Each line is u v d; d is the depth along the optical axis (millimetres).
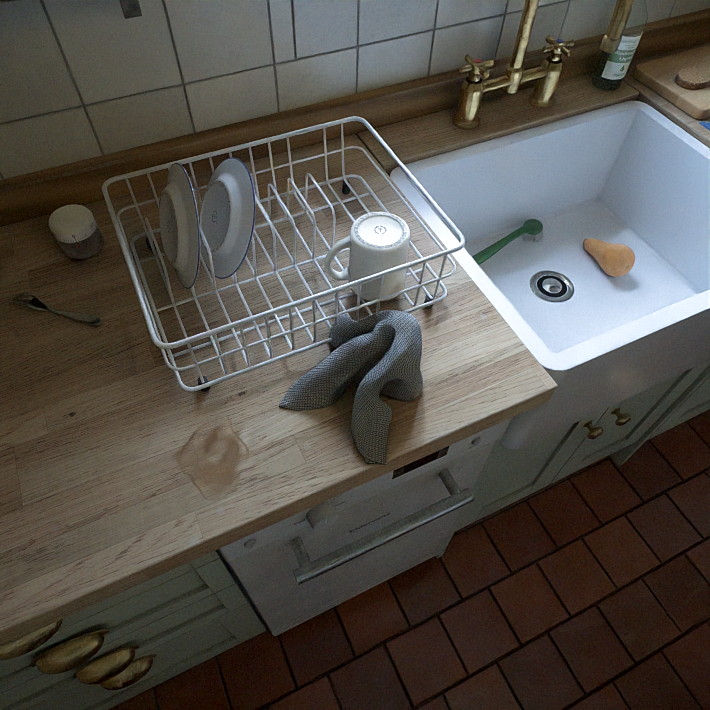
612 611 1415
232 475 647
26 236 873
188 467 652
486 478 1120
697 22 1228
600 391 910
